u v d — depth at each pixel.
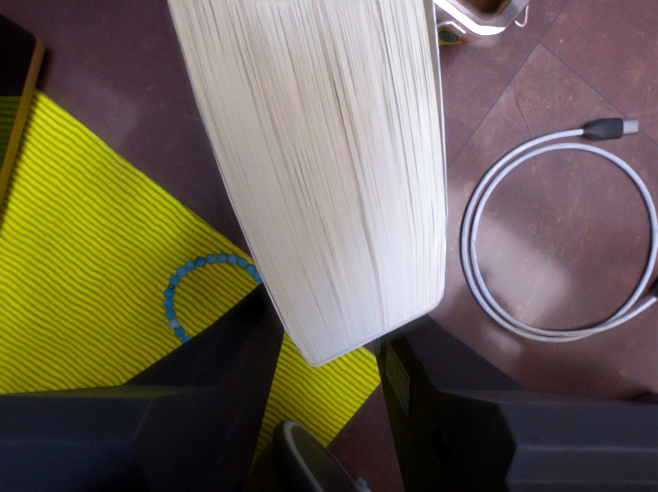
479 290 0.261
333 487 0.177
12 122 0.203
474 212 0.255
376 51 0.068
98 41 0.223
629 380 0.279
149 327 0.238
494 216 0.257
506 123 0.252
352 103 0.069
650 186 0.266
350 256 0.072
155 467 0.052
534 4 0.246
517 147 0.251
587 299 0.270
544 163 0.257
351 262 0.072
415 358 0.081
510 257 0.261
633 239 0.269
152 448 0.051
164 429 0.054
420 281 0.073
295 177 0.069
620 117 0.250
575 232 0.264
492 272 0.261
